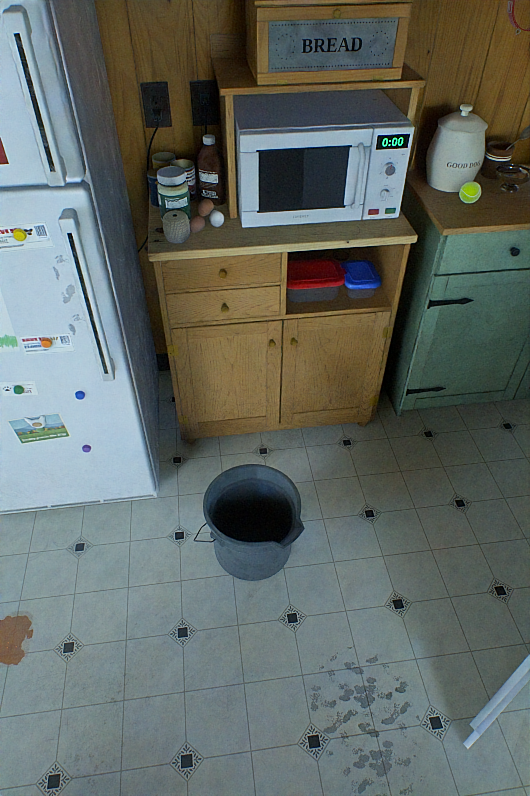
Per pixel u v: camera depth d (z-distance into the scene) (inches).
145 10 62.42
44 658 64.16
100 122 55.80
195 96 68.47
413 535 75.56
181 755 57.30
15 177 43.62
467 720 59.57
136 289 73.86
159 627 66.69
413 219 76.56
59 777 55.96
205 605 68.62
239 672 63.05
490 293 75.16
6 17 34.88
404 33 56.33
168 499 79.75
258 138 58.41
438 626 66.75
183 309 68.78
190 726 59.19
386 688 61.84
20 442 64.00
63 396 60.05
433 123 75.36
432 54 69.47
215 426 84.20
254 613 67.90
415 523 76.90
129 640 65.60
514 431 88.96
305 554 73.55
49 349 55.48
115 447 66.76
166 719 59.66
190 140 72.75
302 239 64.43
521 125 77.14
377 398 84.54
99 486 71.48
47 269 49.44
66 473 68.87
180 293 67.20
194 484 81.62
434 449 86.32
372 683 62.21
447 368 84.12
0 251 47.67
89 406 61.57
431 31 67.63
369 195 64.49
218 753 57.42
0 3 35.99
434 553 73.63
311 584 70.56
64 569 72.05
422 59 69.66
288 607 68.43
